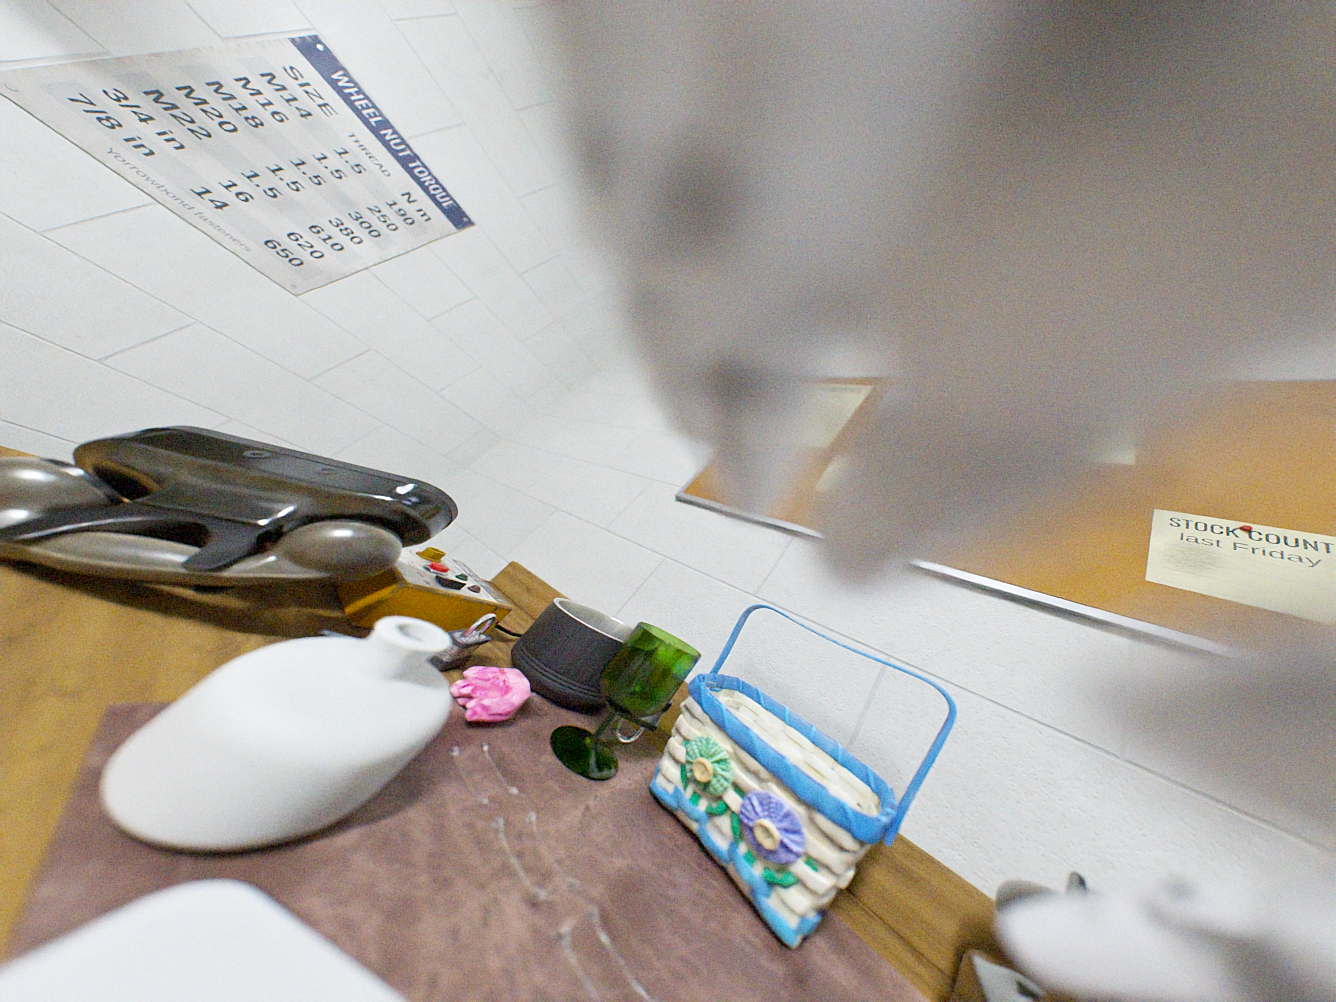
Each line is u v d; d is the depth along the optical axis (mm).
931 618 451
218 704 137
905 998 219
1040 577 429
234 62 693
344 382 969
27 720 140
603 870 201
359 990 94
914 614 461
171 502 241
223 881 122
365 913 132
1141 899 66
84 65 596
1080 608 396
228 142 718
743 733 263
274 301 832
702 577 610
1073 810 309
